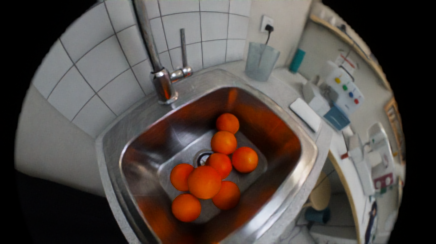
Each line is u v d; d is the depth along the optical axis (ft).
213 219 0.909
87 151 0.679
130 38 0.282
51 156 0.277
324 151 0.609
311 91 1.032
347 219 1.163
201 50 0.701
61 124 0.289
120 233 0.885
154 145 0.833
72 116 0.351
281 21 0.456
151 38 0.273
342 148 0.986
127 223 0.473
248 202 0.710
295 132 0.652
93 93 0.405
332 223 1.664
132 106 0.764
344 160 0.917
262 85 0.830
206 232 0.707
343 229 1.092
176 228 0.691
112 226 0.855
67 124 0.347
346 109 0.734
